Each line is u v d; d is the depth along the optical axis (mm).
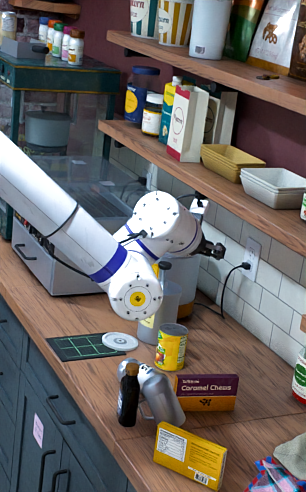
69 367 2128
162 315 2271
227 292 2558
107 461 1961
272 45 2170
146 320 2288
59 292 2512
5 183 1464
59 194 1507
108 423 1904
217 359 2267
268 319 2366
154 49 2426
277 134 2311
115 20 3245
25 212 1498
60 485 2239
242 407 2043
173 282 2339
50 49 3045
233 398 2009
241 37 2311
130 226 1699
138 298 1556
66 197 1518
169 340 2141
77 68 2801
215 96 2418
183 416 1888
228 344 2363
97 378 2091
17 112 2773
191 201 2737
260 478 1748
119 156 3237
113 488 1935
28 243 2672
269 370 2244
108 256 1547
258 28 2242
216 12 2240
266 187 2032
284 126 2281
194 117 2361
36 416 2422
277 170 2181
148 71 2696
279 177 2182
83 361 2166
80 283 2532
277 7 2176
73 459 2144
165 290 2277
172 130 2435
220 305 2599
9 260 2770
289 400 2104
